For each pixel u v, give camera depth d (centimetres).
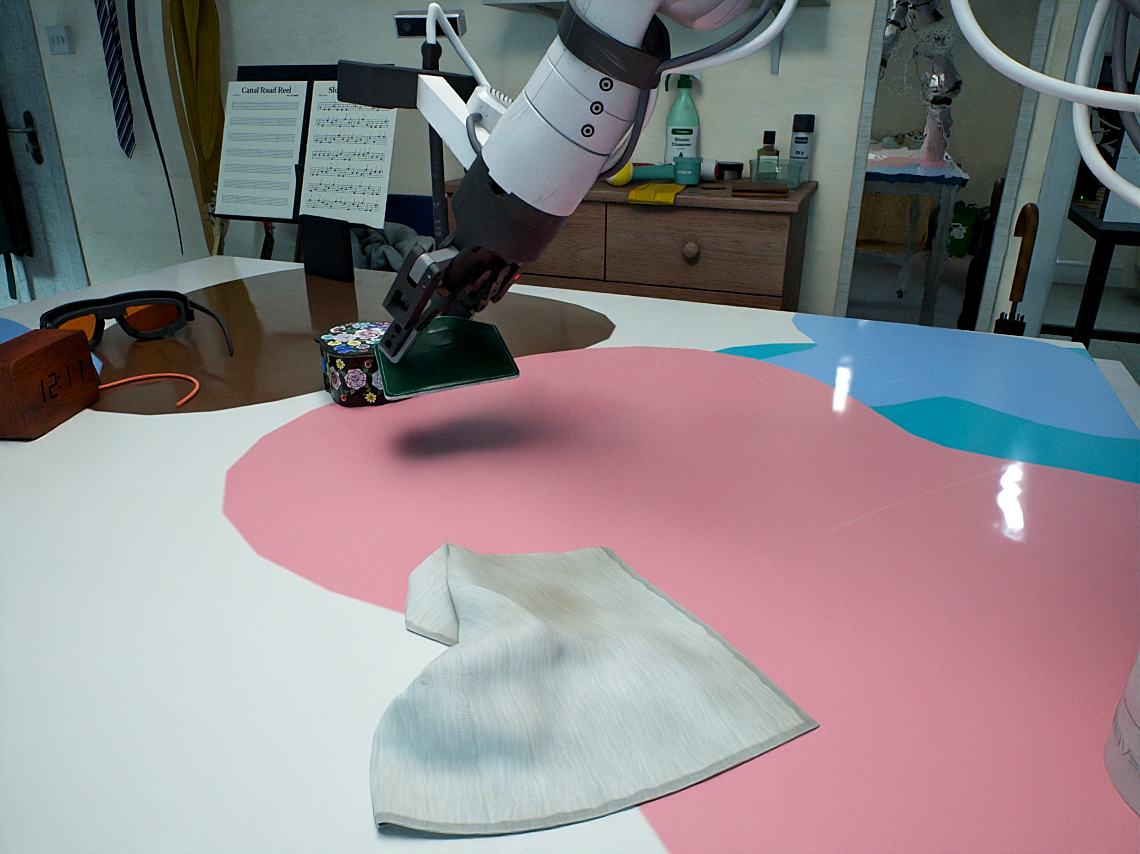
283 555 49.8
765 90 191.5
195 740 35.6
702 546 51.1
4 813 31.8
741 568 48.8
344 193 166.2
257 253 263.8
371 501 56.3
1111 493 58.0
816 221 198.2
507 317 101.1
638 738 35.5
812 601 45.7
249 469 60.9
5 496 56.6
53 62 265.5
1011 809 32.3
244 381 78.9
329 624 43.5
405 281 54.5
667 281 172.8
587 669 38.3
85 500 56.1
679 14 46.8
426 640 42.3
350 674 39.8
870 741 35.8
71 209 285.8
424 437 66.6
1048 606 45.2
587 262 177.7
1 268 312.4
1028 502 56.7
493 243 54.2
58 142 277.2
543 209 52.8
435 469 61.1
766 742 35.6
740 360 85.9
